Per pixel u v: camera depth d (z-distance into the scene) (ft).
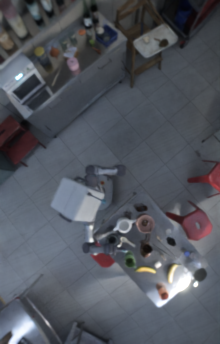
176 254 5.652
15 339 5.681
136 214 5.765
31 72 4.927
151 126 8.387
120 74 7.877
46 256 8.234
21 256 8.276
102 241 5.758
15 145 7.730
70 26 5.691
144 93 8.486
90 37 5.818
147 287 5.625
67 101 6.685
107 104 8.521
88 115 8.525
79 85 6.347
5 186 8.485
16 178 8.486
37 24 4.550
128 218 5.765
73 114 7.785
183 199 8.152
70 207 3.187
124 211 5.784
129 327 7.908
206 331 7.781
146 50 6.102
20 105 5.768
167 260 5.652
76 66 5.602
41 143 8.311
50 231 8.291
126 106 8.483
